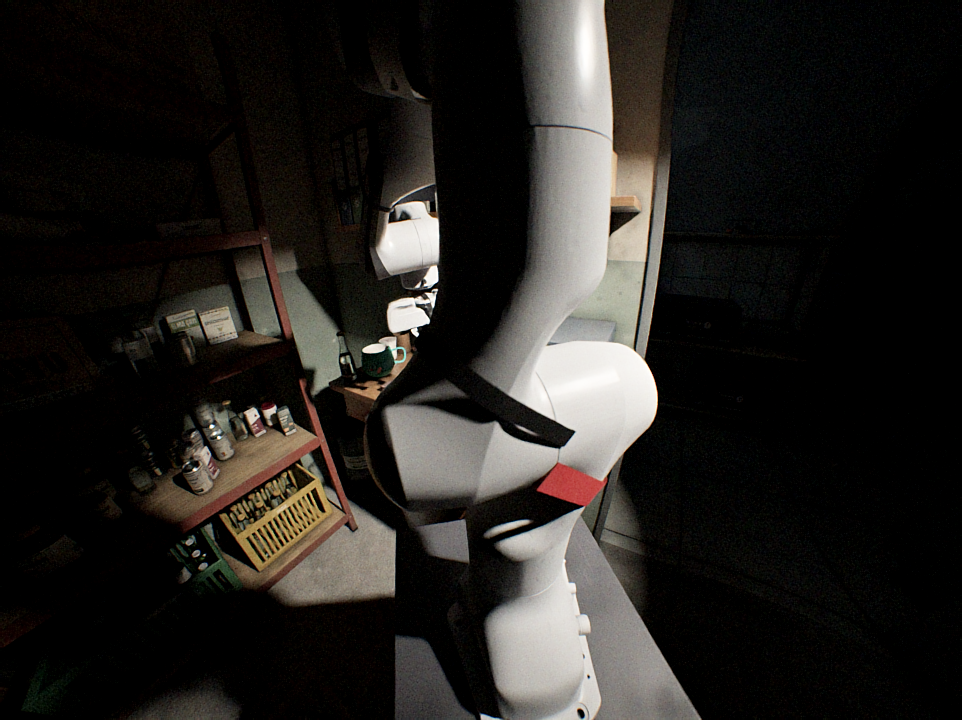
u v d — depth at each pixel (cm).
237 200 110.6
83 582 62.8
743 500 137.7
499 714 27.0
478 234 15.4
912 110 129.5
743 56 146.0
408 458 18.0
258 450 111.5
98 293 80.7
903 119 130.8
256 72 103.5
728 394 184.9
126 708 74.3
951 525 88.6
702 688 77.3
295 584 117.9
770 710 73.7
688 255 201.9
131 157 81.1
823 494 133.1
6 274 68.4
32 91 59.9
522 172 13.5
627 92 64.2
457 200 15.6
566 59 11.6
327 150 124.9
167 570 106.3
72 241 68.0
